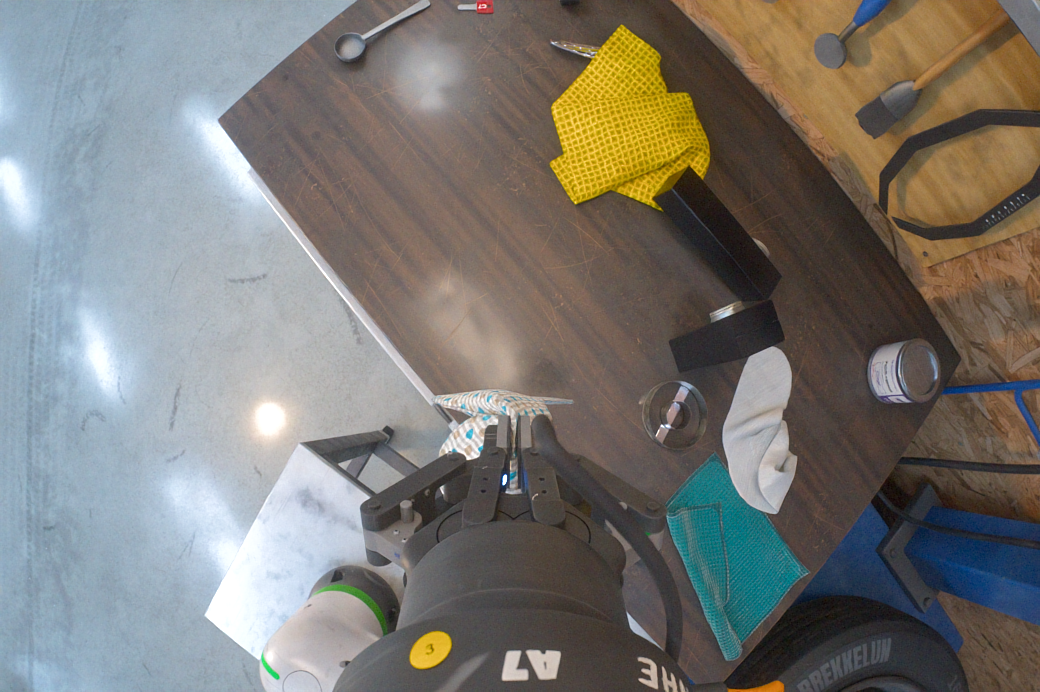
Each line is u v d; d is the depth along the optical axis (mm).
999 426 695
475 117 668
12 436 1372
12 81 1491
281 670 526
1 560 1322
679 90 693
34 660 1296
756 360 658
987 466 580
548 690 89
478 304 643
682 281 665
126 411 1420
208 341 1463
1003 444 708
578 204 665
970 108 437
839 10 494
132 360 1438
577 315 650
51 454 1382
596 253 660
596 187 651
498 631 102
